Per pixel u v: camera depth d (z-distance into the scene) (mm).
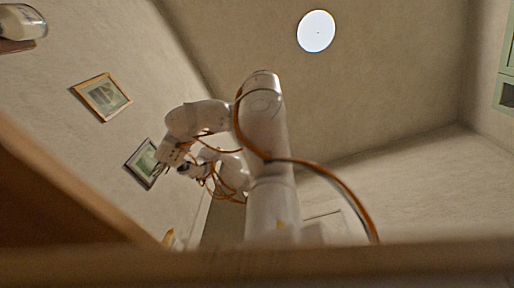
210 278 78
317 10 1926
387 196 2205
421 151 2463
